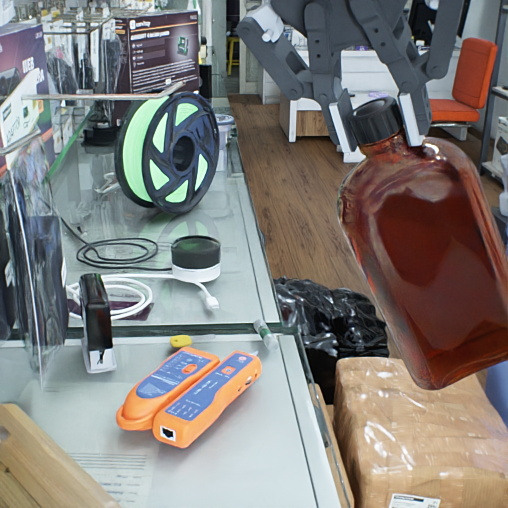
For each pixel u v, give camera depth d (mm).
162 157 1125
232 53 10071
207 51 3462
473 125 6201
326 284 3297
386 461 1546
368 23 395
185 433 604
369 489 1534
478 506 1535
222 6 8872
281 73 439
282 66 436
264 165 5226
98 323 709
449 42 392
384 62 408
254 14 428
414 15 5733
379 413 1672
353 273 3417
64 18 1370
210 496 577
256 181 4841
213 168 1246
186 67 1970
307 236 3874
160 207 1139
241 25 427
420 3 5689
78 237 1015
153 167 1114
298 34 5836
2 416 565
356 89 5779
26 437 536
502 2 4580
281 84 445
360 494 1558
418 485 1522
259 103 7528
